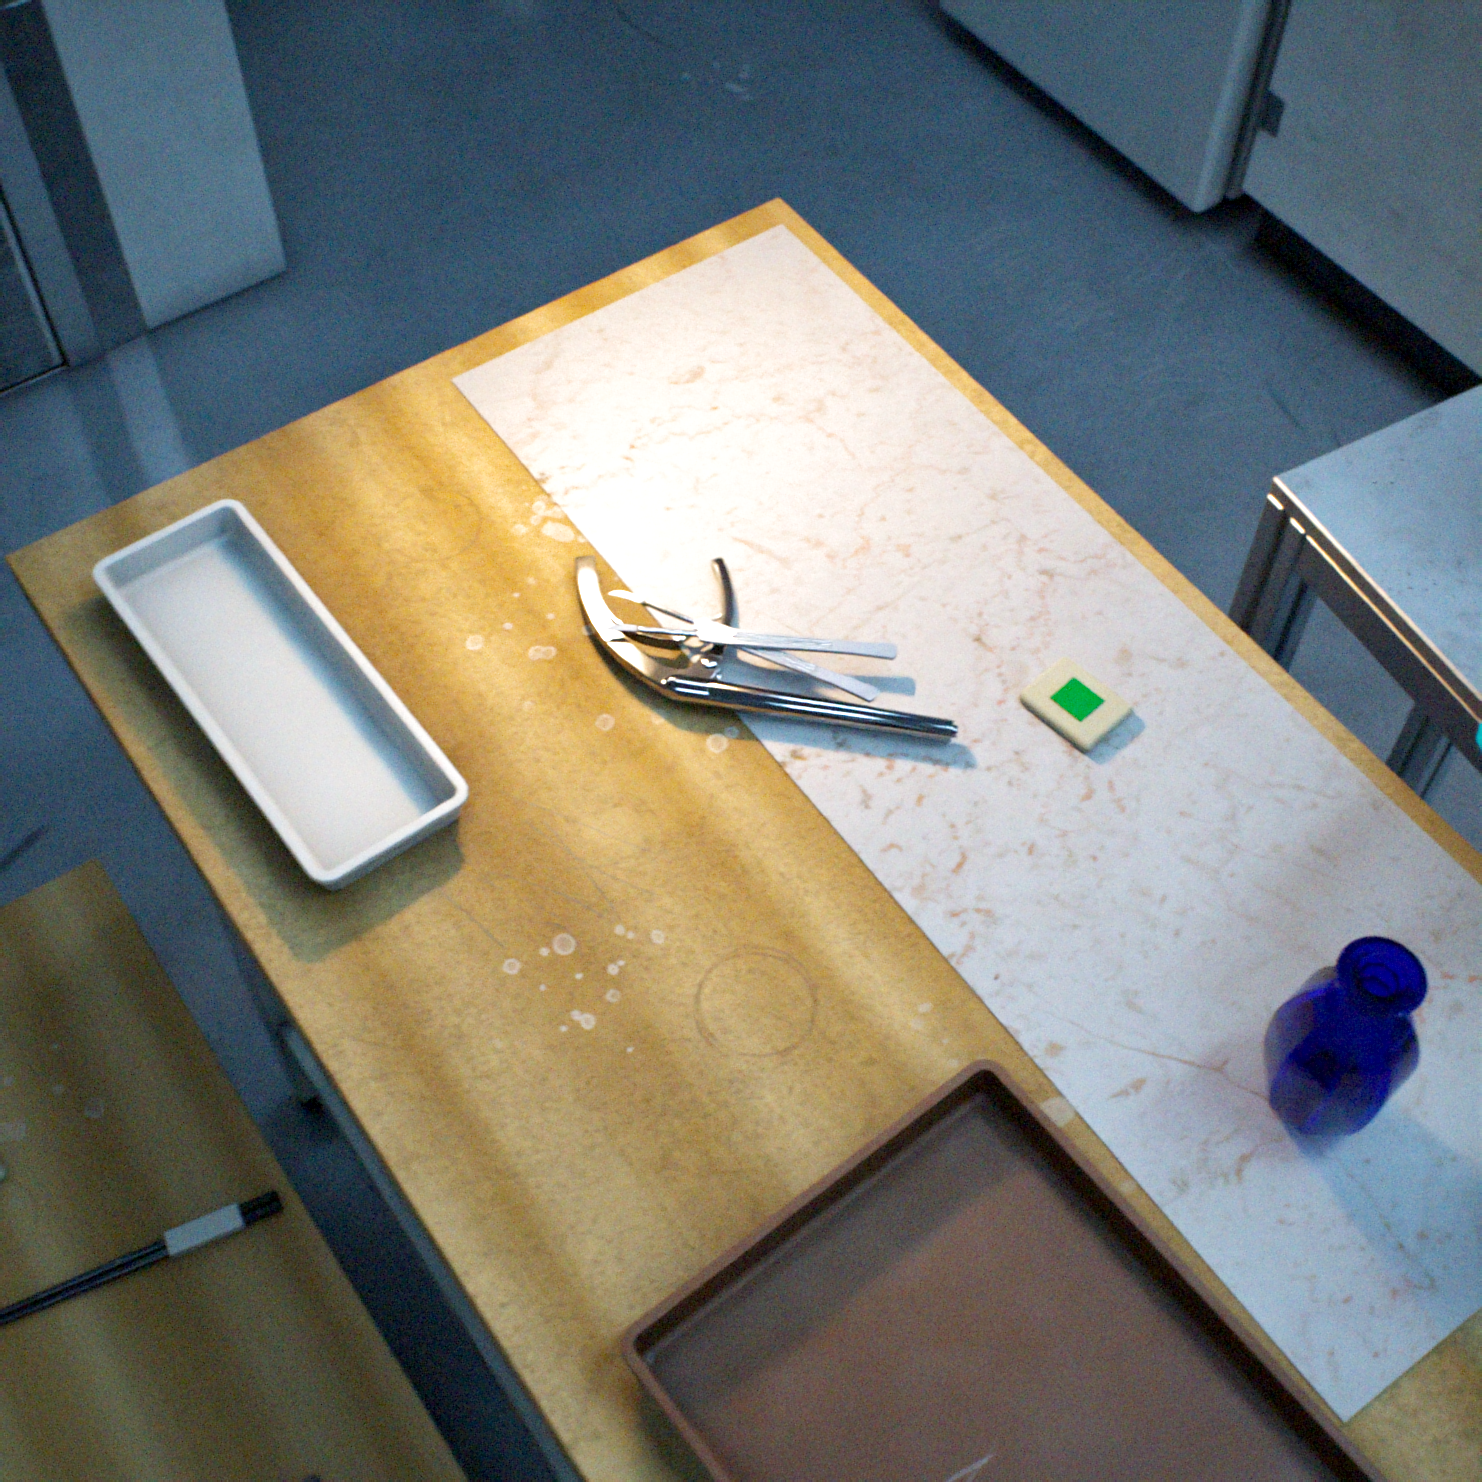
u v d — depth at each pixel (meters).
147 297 2.334
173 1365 1.232
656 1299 0.935
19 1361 1.232
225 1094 1.339
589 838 1.086
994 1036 1.019
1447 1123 0.994
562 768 1.112
